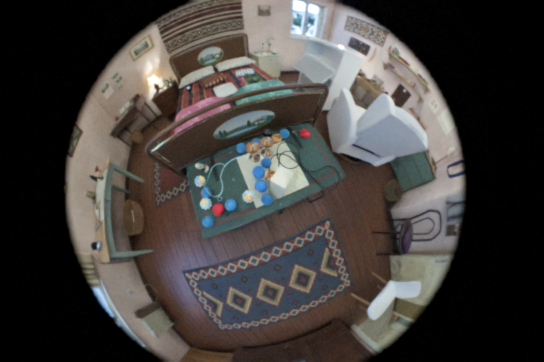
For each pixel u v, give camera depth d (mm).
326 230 1109
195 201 659
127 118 867
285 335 732
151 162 1364
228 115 605
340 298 869
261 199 615
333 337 439
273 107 675
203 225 622
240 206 650
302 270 1006
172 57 722
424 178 640
